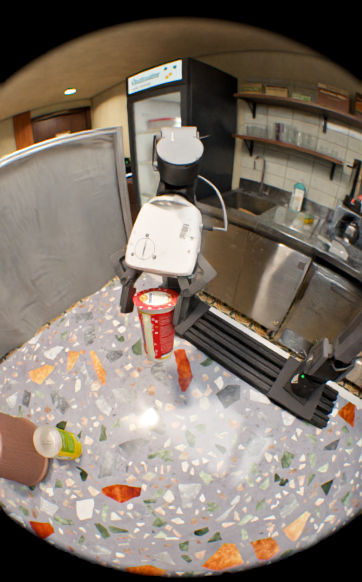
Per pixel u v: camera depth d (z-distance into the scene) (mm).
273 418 406
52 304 597
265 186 1383
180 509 256
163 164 208
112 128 411
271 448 351
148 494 282
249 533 191
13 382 439
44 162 355
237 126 1193
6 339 484
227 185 1500
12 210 356
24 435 269
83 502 241
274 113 930
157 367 518
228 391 468
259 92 783
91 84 1221
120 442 371
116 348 557
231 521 225
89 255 628
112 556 129
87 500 248
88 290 691
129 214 640
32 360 504
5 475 161
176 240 262
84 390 458
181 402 450
